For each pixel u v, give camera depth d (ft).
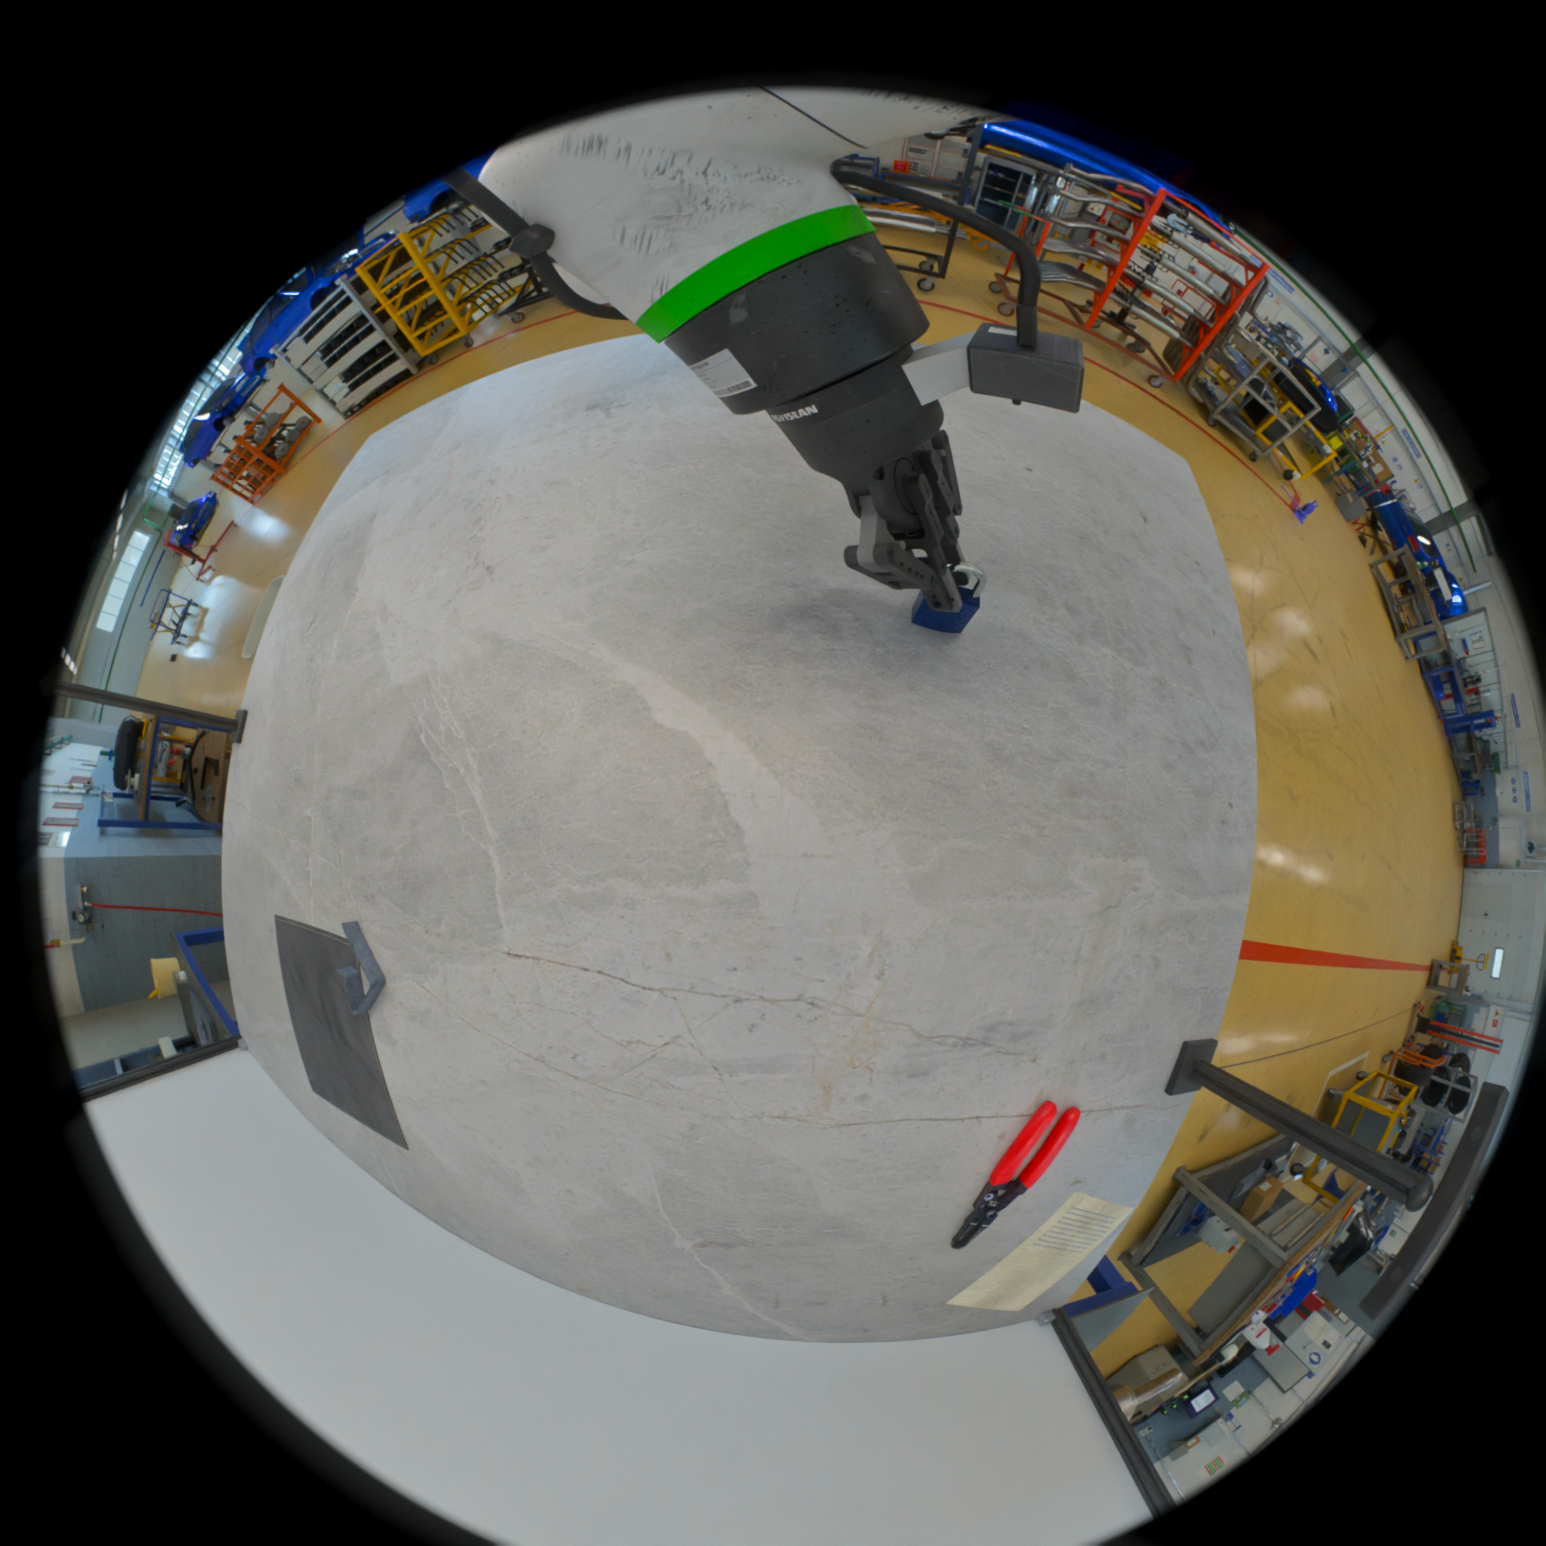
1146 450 0.970
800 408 0.380
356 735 0.970
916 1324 0.970
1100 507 0.970
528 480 0.970
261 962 0.970
